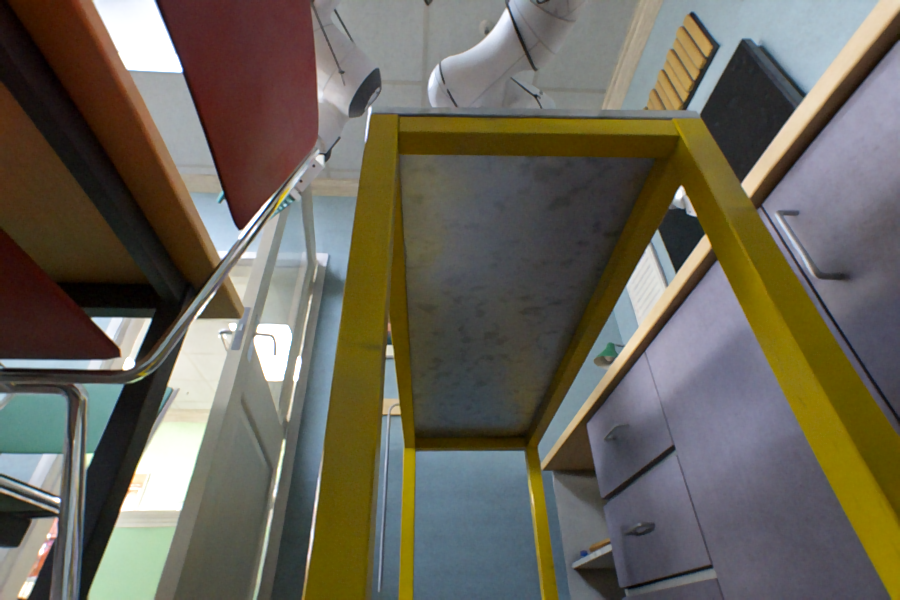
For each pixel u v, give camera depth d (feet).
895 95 1.958
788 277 1.304
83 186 1.790
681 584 3.482
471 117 1.761
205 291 1.506
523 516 6.507
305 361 7.723
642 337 3.859
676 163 1.736
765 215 2.631
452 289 2.612
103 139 1.775
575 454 6.206
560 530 6.312
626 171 1.969
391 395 7.491
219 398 4.045
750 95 4.890
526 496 6.668
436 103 2.800
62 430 3.477
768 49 4.981
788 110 4.390
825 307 2.251
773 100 4.576
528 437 4.320
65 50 1.516
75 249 2.261
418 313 2.796
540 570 3.809
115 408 2.045
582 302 2.723
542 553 3.861
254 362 4.836
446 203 2.105
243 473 4.801
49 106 1.543
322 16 2.419
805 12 4.541
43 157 1.840
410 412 3.706
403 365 3.087
